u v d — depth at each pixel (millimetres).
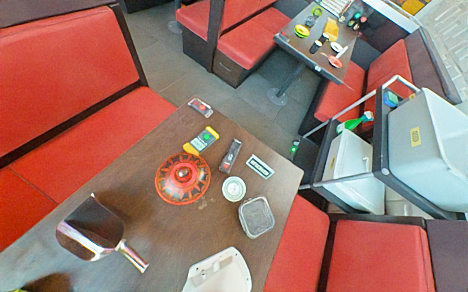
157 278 429
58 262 389
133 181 514
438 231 545
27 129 599
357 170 936
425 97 673
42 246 392
